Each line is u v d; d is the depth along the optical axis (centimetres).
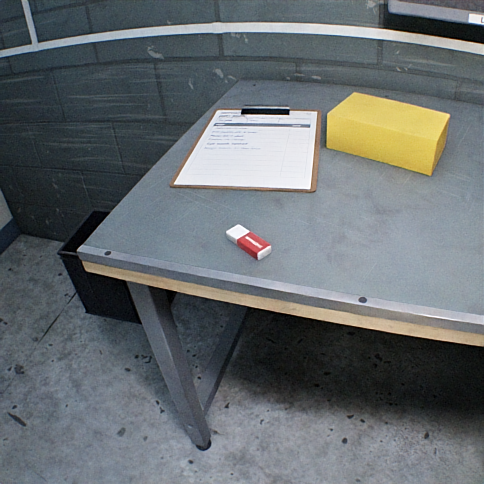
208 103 112.7
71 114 130.3
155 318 67.0
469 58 80.4
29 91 129.1
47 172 152.9
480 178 61.5
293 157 68.7
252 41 96.8
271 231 54.9
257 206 59.5
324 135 75.3
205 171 67.4
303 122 79.3
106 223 59.5
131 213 60.8
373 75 92.4
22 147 148.5
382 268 48.0
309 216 56.8
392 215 55.6
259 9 90.6
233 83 106.3
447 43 79.9
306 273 48.5
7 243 179.7
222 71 104.9
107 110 124.9
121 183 143.6
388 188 60.6
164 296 67.6
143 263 52.0
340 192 60.6
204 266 50.9
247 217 57.7
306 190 61.1
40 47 115.3
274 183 62.9
